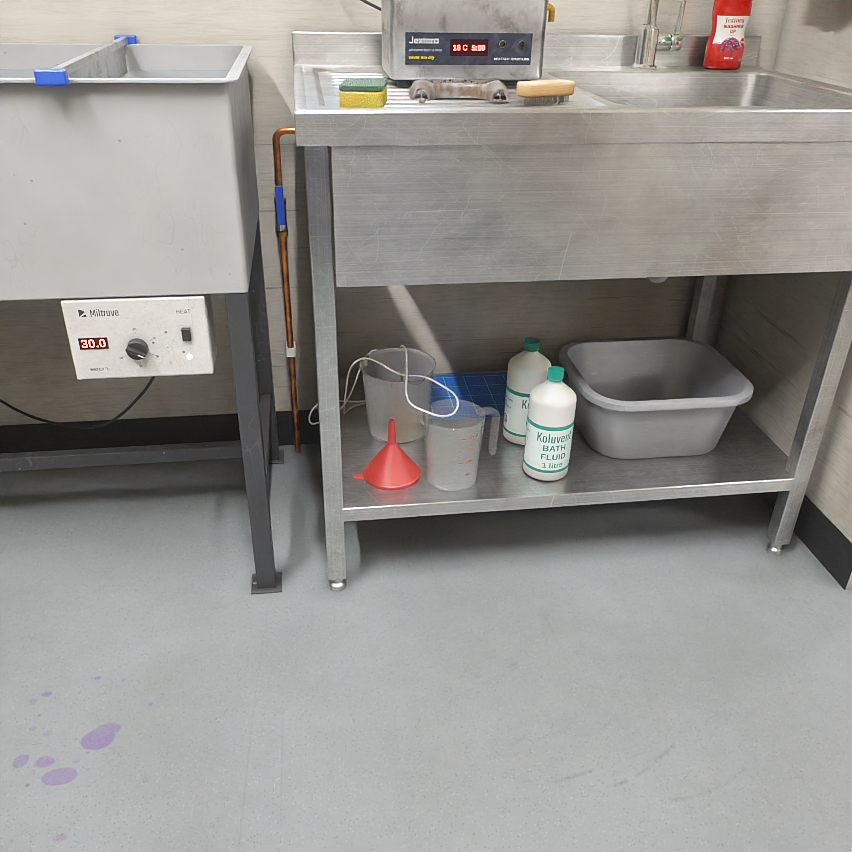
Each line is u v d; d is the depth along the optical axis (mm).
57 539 1738
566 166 1234
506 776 1251
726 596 1619
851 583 1635
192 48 1574
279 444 2088
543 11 1373
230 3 1583
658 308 2049
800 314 1742
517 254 1294
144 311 1292
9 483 1918
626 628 1535
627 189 1266
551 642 1500
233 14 1593
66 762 1258
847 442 1610
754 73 1678
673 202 1287
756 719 1355
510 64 1407
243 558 1694
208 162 1195
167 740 1297
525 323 2018
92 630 1505
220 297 1874
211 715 1341
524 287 1969
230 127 1177
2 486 1907
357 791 1223
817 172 1296
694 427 1649
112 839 1150
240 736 1306
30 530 1763
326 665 1441
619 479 1617
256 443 1444
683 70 1682
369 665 1443
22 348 1869
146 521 1799
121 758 1266
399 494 1557
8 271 1232
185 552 1708
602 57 1713
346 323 1950
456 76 1405
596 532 1794
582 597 1608
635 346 1849
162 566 1667
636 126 1213
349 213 1223
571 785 1239
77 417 1974
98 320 1289
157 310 1294
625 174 1253
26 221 1200
